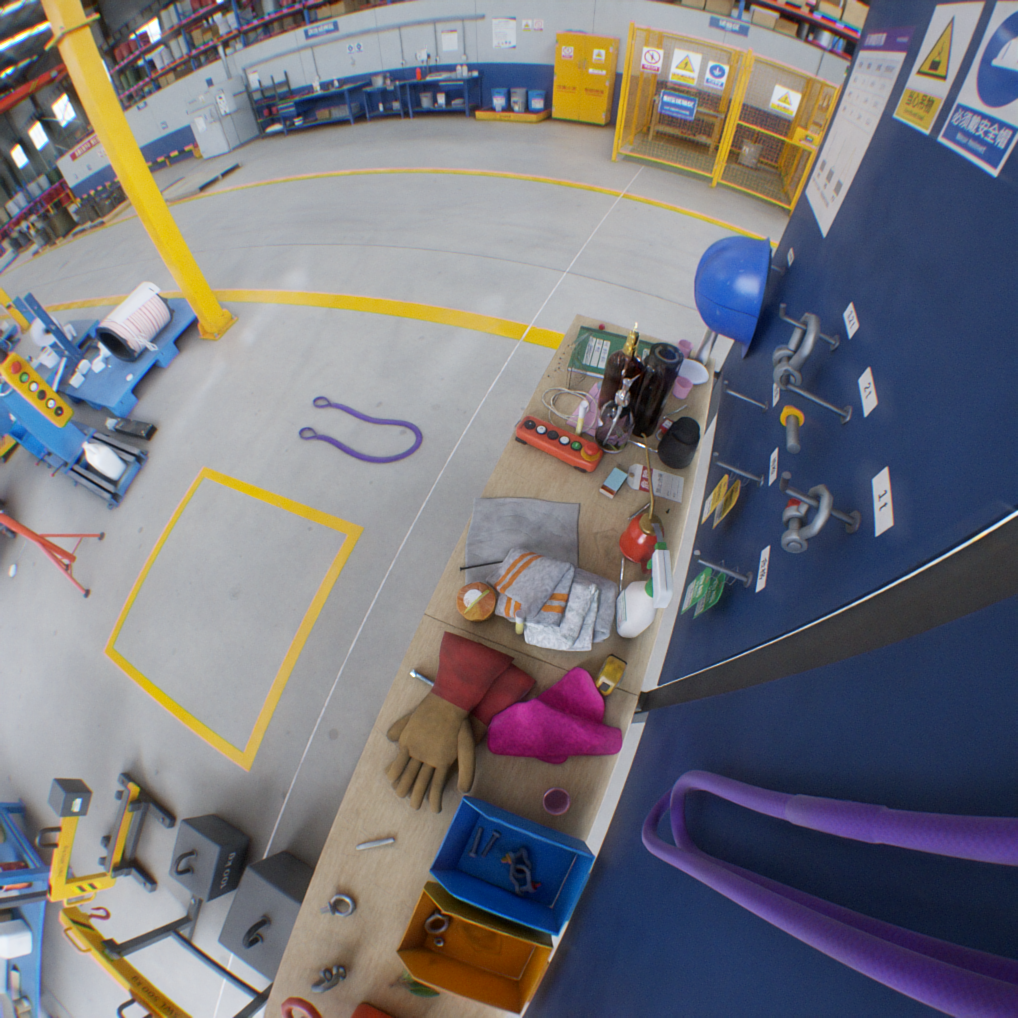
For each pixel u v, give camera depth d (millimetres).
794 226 618
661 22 2764
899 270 258
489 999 509
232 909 1035
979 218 133
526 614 801
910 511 231
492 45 3754
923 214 204
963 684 147
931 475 212
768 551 484
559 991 477
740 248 642
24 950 728
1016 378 129
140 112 4408
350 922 636
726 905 268
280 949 997
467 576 894
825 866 192
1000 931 62
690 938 286
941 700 160
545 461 1000
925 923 102
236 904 1044
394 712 794
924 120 156
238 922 1018
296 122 5144
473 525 935
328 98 4945
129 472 1965
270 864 1202
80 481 1916
